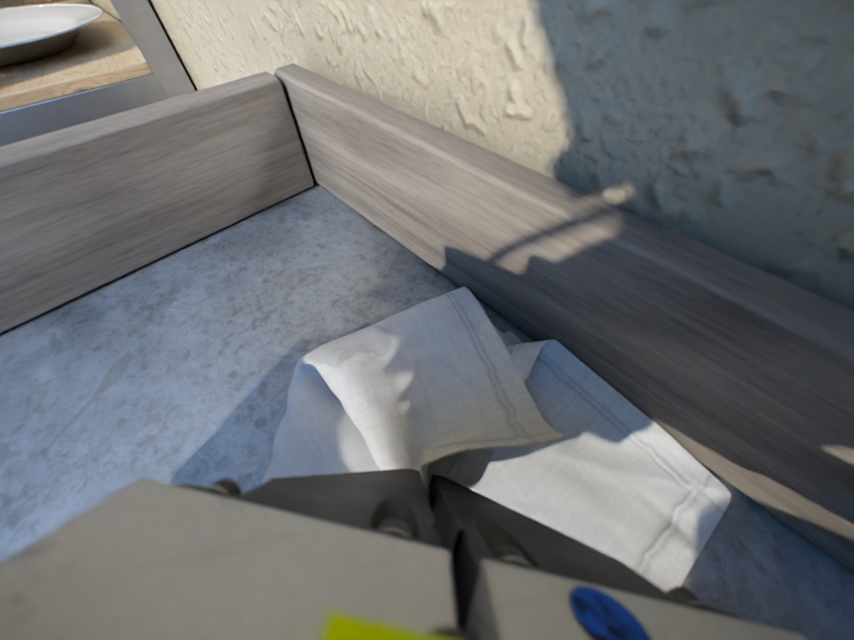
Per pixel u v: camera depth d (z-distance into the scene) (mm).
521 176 111
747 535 105
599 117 96
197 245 199
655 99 84
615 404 125
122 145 149
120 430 131
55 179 141
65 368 149
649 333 101
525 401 115
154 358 151
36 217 144
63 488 119
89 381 145
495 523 62
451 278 171
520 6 95
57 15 446
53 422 134
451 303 149
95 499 116
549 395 132
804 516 98
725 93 74
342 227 206
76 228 156
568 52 93
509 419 111
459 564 52
